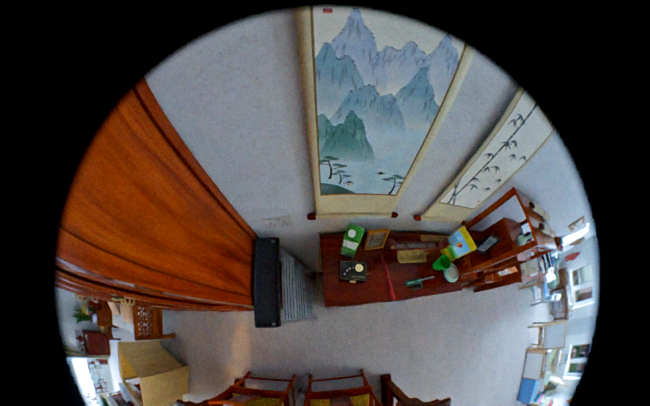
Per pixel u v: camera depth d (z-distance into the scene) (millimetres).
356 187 546
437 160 394
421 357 1590
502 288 1743
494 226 719
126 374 755
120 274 126
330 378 1459
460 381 1483
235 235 615
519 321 1603
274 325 740
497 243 718
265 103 220
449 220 748
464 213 665
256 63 103
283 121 283
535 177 217
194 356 1571
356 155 398
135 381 1321
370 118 270
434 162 407
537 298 1671
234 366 1570
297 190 570
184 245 323
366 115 262
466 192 499
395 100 206
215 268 472
